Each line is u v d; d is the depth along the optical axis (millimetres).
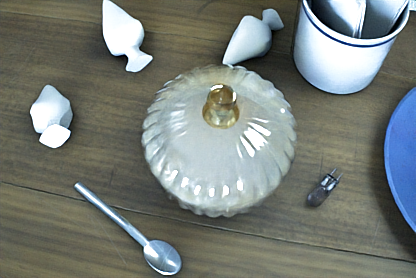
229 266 388
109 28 452
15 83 458
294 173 421
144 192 414
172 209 408
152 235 398
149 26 484
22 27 486
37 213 405
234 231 401
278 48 474
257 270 387
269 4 497
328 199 411
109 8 463
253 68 464
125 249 393
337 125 440
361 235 398
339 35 379
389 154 404
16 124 440
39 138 434
